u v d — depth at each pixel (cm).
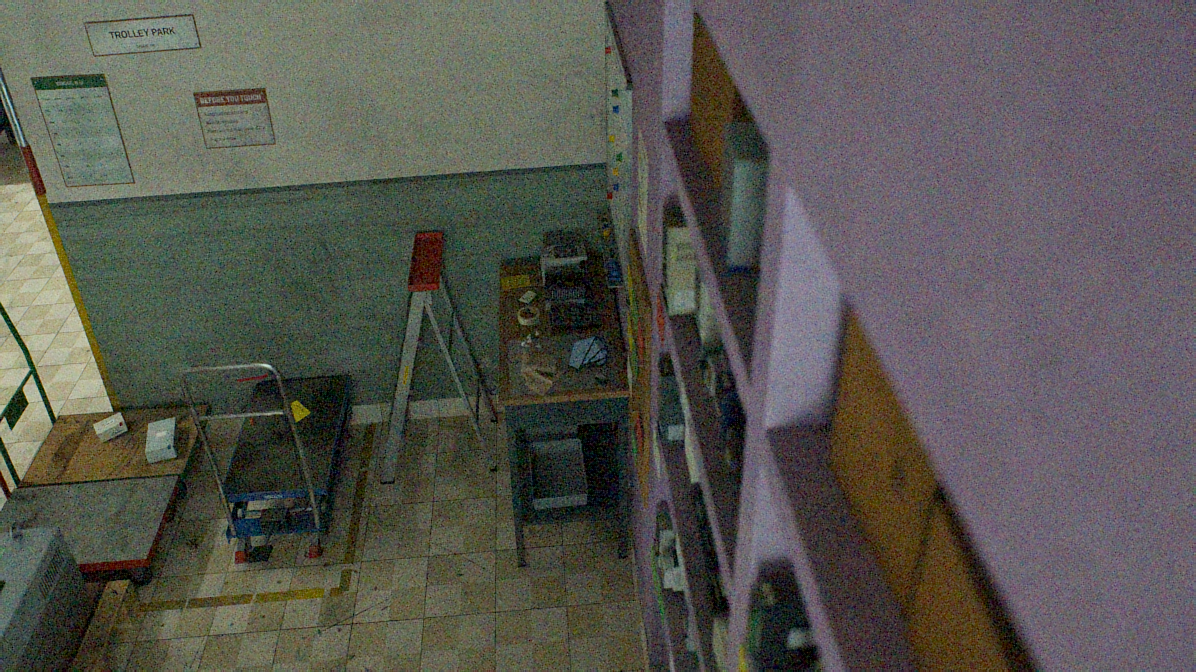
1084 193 54.7
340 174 396.0
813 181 108.0
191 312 425.6
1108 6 51.5
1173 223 47.2
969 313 70.4
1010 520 65.7
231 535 388.3
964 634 92.1
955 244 72.1
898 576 113.0
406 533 405.3
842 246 99.0
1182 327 47.0
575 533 401.5
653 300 267.3
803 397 137.3
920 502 105.2
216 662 356.7
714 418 205.6
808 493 129.5
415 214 408.1
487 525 407.2
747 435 151.9
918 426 81.3
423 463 439.6
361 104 380.9
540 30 370.4
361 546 400.4
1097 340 54.2
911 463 106.6
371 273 421.6
